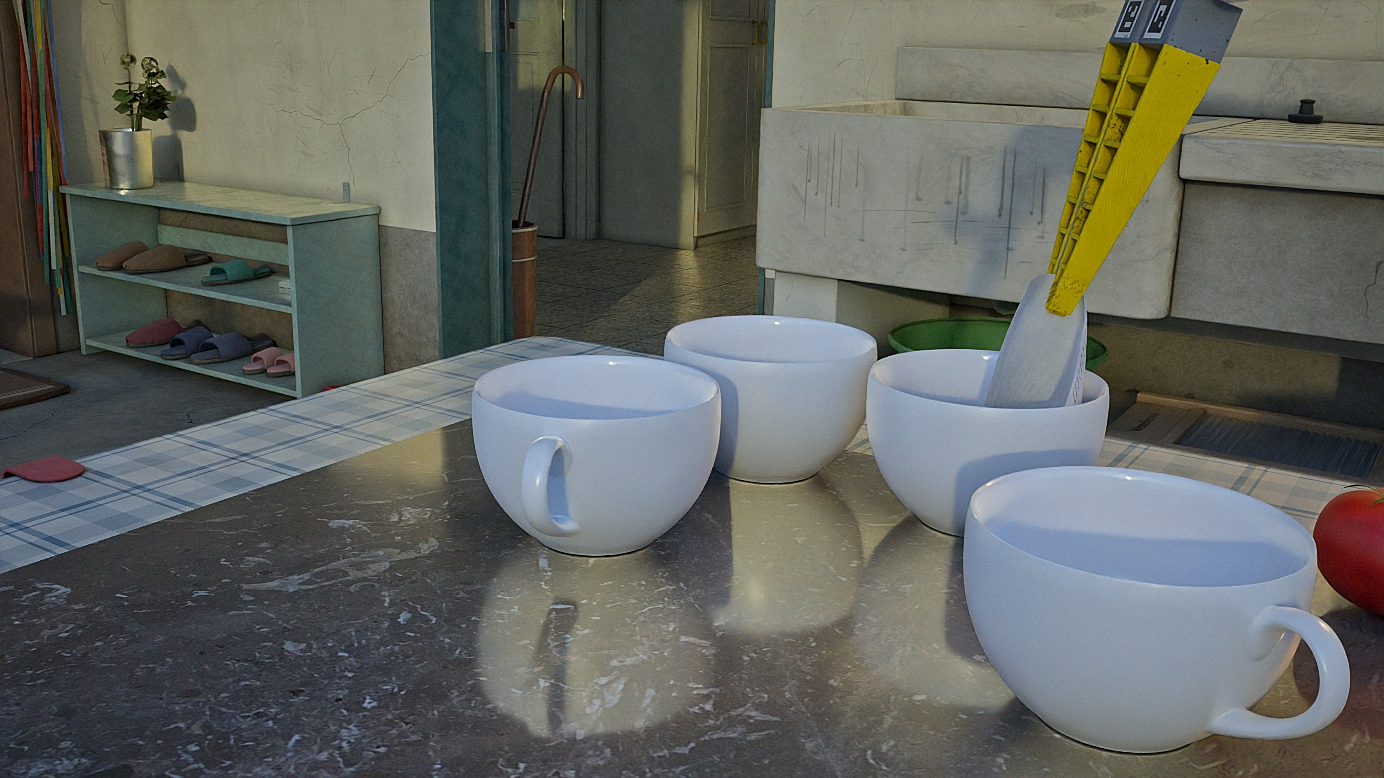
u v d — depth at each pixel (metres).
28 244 3.689
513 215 6.232
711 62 5.740
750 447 0.591
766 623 0.469
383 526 0.552
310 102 3.465
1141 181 0.526
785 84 2.666
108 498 0.582
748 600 0.488
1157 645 0.351
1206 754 0.388
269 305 3.289
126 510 0.568
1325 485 0.636
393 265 3.416
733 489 0.607
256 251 3.696
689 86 5.726
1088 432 0.526
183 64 3.729
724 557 0.528
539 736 0.390
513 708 0.406
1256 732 0.354
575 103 5.949
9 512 0.562
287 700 0.407
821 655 0.446
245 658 0.434
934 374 0.606
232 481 0.607
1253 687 0.363
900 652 0.449
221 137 3.701
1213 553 0.428
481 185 3.395
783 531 0.557
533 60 5.984
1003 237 1.896
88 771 0.366
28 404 3.306
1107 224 0.535
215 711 0.400
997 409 0.512
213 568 0.505
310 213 3.231
